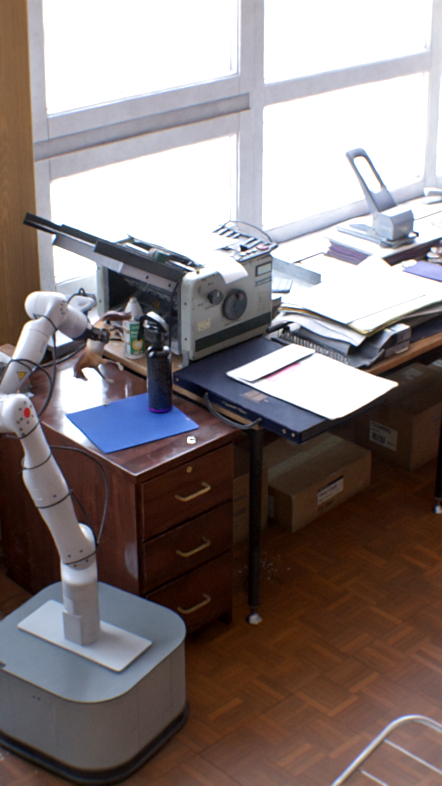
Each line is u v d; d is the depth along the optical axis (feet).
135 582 11.928
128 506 11.606
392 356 13.263
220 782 11.009
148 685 10.944
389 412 15.774
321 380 12.442
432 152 17.883
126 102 13.676
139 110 13.841
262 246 13.331
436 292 14.036
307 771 11.131
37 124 12.954
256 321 13.475
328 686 12.201
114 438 11.877
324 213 16.677
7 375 10.336
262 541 14.486
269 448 15.410
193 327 12.856
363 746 11.419
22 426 10.090
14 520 13.280
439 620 13.130
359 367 12.931
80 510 12.241
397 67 16.747
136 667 10.927
